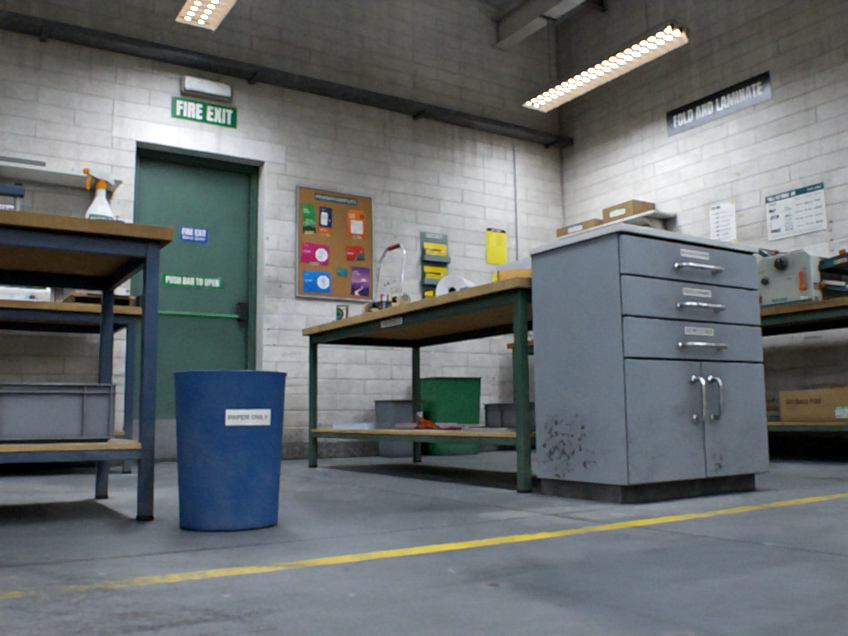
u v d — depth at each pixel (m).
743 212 5.343
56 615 1.136
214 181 5.428
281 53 5.622
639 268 2.569
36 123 4.689
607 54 5.528
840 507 2.255
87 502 2.686
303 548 1.729
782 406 4.288
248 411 2.030
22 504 2.619
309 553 1.665
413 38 6.262
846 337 4.674
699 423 2.644
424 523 2.112
